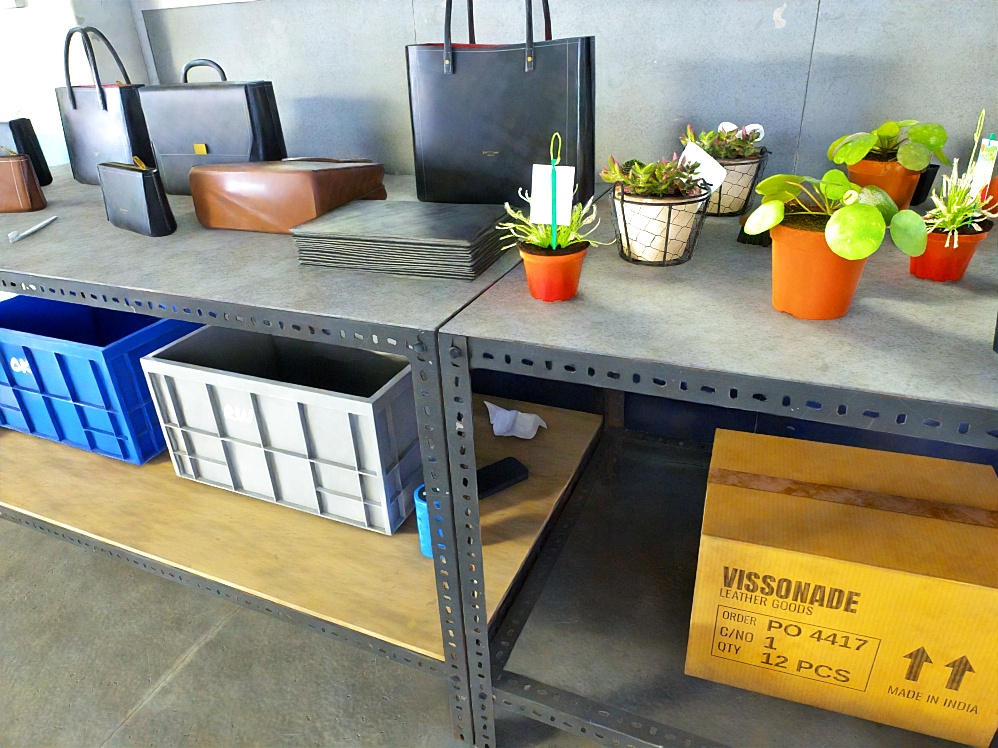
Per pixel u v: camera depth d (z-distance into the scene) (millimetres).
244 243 1215
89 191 1730
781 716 1212
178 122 1527
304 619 1241
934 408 630
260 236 1252
